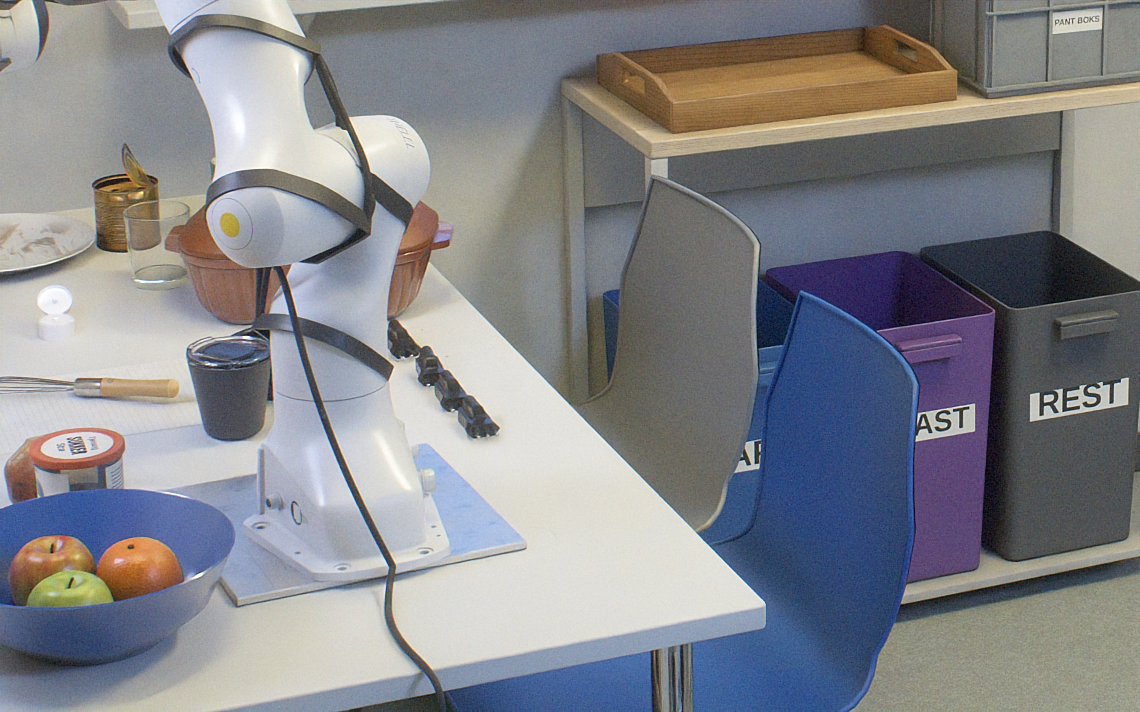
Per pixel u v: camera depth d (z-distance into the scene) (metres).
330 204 2.516
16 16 2.911
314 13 3.750
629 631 2.483
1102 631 4.160
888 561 2.967
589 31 4.084
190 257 3.194
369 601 2.523
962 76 4.072
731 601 2.547
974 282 4.471
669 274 3.587
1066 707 3.921
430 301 3.322
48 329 3.150
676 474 3.498
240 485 2.749
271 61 2.543
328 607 2.508
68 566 2.421
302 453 2.592
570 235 4.125
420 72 3.976
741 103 3.840
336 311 2.582
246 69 2.535
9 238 3.493
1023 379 4.177
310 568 2.547
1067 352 4.201
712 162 4.211
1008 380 4.179
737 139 3.820
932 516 4.170
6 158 3.724
